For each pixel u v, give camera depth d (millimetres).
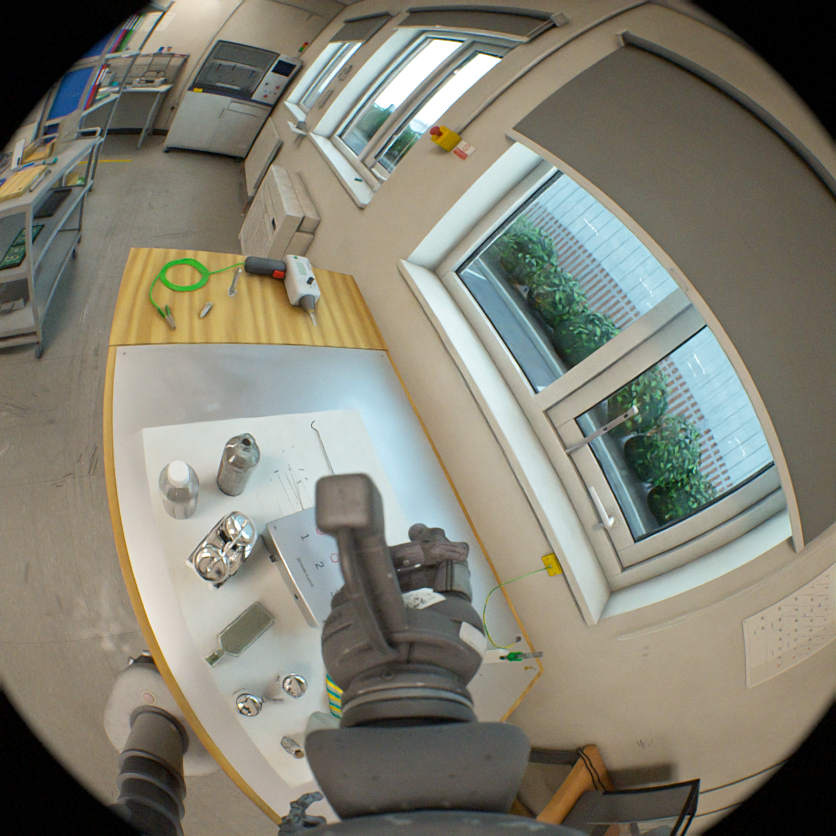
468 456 882
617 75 361
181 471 321
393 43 945
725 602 403
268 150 1771
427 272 1027
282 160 1745
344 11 1266
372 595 75
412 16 731
